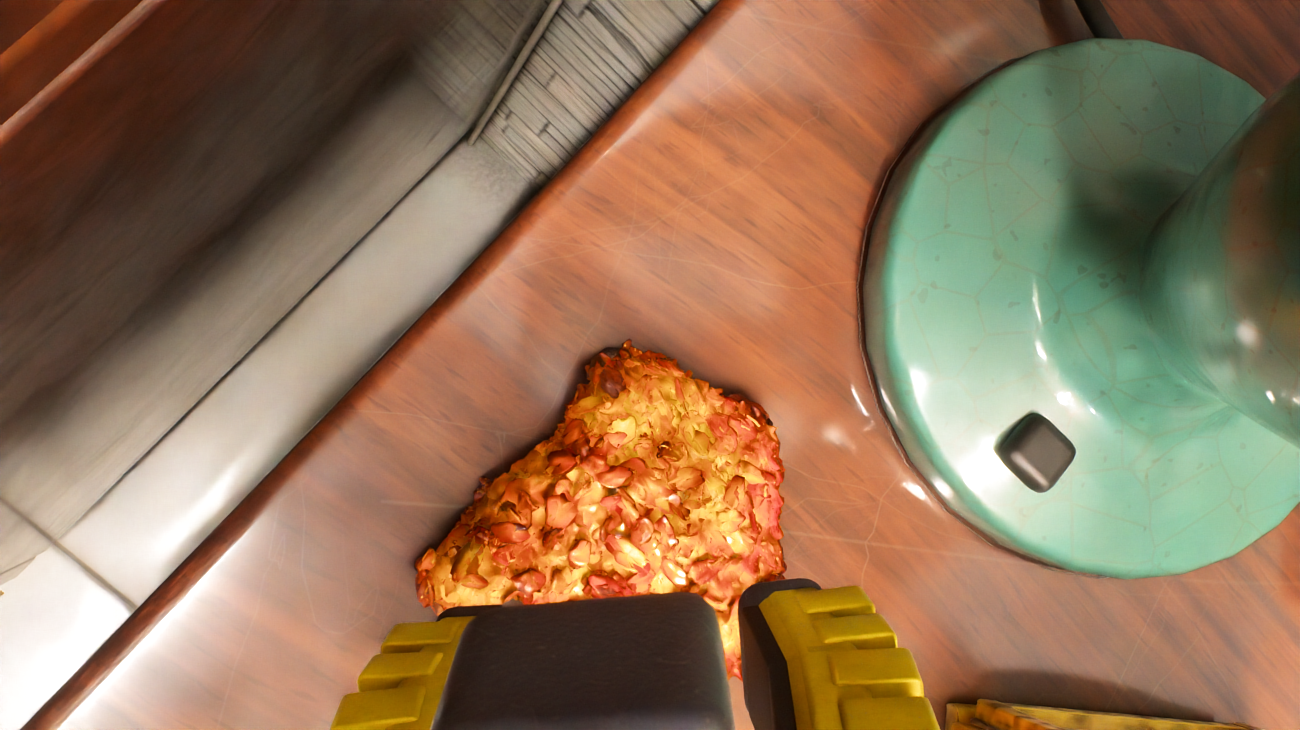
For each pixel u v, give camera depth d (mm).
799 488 283
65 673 895
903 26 297
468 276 267
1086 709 299
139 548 913
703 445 258
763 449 265
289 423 945
